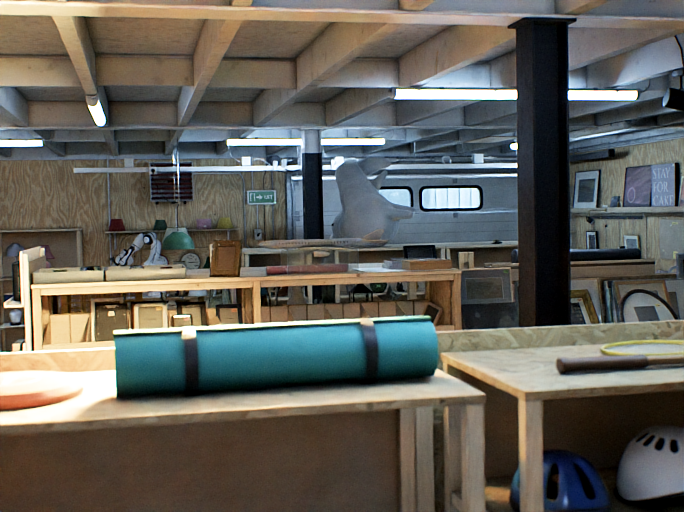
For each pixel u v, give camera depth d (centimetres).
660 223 952.5
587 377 186.6
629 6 352.4
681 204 909.3
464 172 1179.4
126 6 307.1
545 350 222.8
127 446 207.2
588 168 1104.8
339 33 429.7
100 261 1091.8
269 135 938.3
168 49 509.3
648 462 198.0
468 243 805.4
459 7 338.6
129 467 207.4
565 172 344.1
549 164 348.6
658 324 240.6
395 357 182.4
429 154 1168.8
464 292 489.1
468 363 206.4
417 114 722.0
